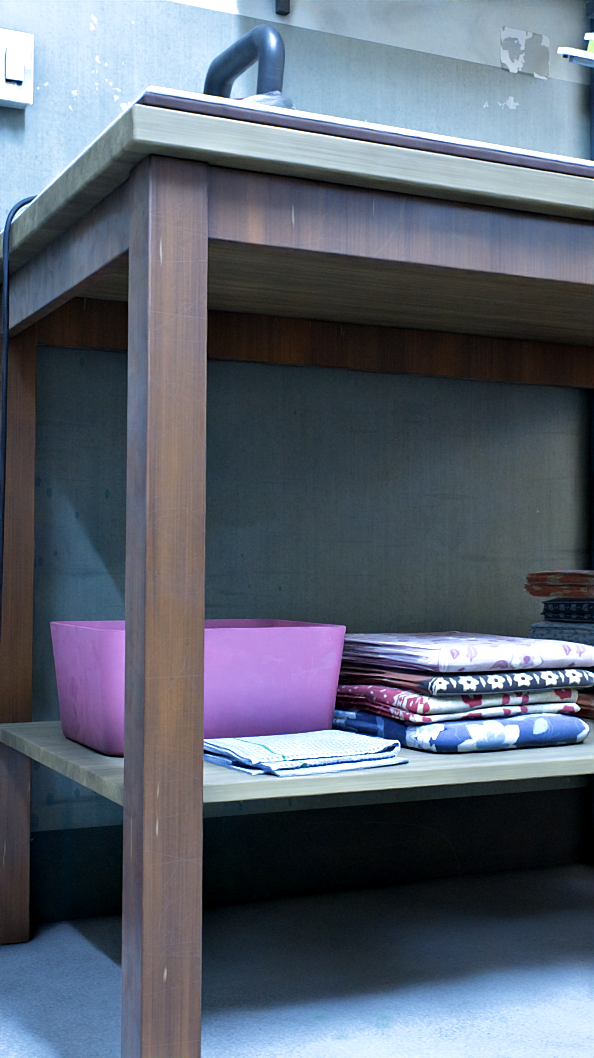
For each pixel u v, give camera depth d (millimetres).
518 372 1843
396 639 1429
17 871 1497
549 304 1602
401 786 1164
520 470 1895
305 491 1747
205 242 1042
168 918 1015
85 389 1621
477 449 1864
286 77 1749
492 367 1825
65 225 1244
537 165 1163
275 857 1715
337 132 1078
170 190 1030
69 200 1161
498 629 1872
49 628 1594
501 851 1865
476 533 1860
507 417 1888
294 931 1552
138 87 1660
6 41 1556
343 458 1772
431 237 1139
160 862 1013
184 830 1022
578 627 1585
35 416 1519
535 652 1343
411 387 1820
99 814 1615
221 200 1055
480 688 1304
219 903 1679
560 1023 1244
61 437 1606
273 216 1075
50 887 1587
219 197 1055
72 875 1599
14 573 1504
